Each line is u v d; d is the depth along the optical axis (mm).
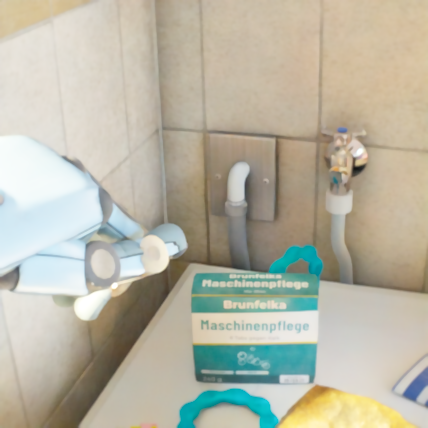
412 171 919
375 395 750
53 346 780
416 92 875
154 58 959
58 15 715
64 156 349
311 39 888
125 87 885
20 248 295
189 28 930
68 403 827
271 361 760
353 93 901
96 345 885
